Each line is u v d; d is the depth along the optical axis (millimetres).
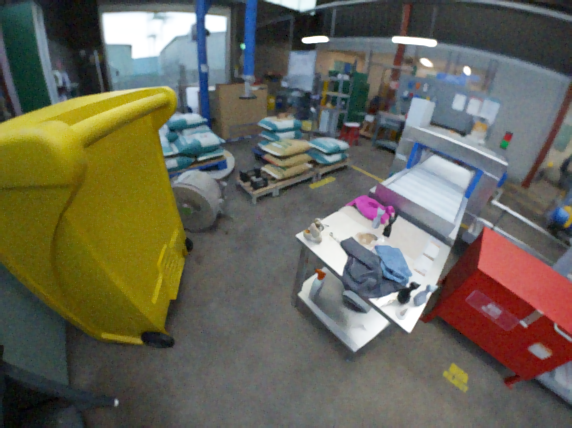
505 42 2900
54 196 318
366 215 1021
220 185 1851
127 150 707
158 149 992
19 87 917
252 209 2130
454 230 934
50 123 259
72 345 746
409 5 4244
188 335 1017
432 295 1339
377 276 680
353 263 741
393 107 3693
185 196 1533
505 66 3141
